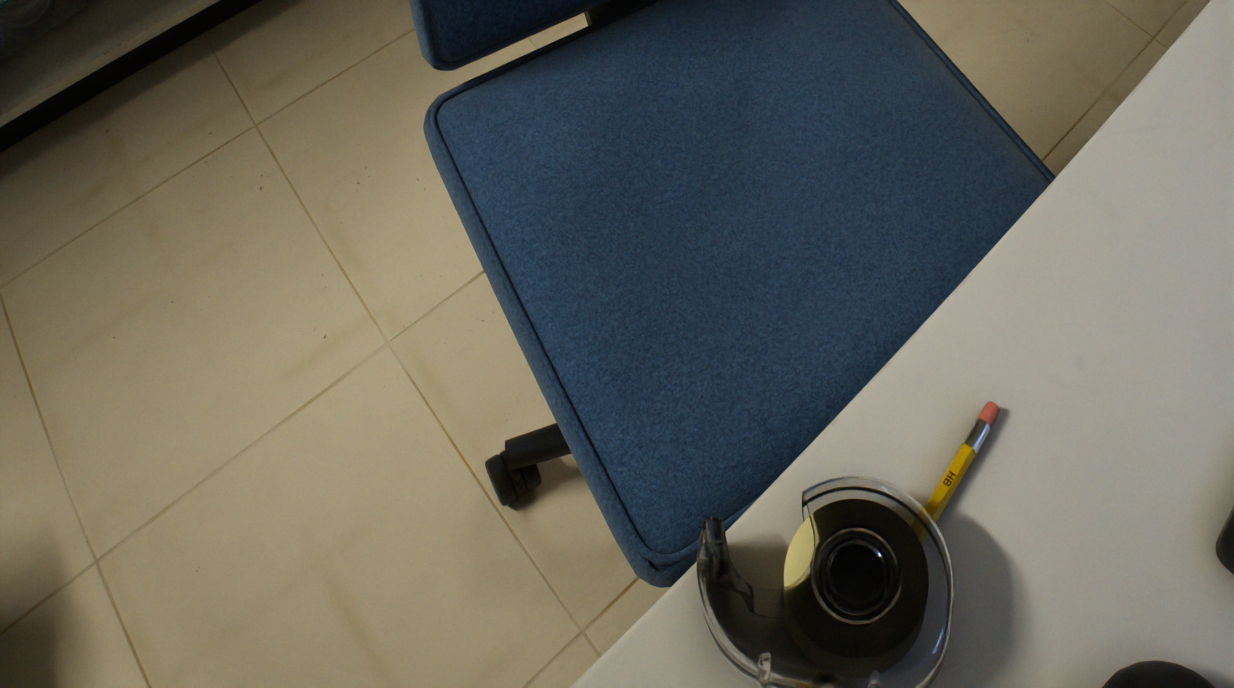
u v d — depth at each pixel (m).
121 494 1.026
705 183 0.837
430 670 0.961
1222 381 0.454
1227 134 0.557
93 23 1.349
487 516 1.075
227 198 1.303
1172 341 0.467
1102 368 0.455
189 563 0.991
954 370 0.449
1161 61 0.591
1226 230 0.513
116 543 0.990
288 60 1.472
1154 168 0.536
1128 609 0.383
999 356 0.455
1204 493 0.418
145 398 1.105
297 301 1.218
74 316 1.158
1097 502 0.412
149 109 1.383
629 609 1.028
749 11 0.967
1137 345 0.464
